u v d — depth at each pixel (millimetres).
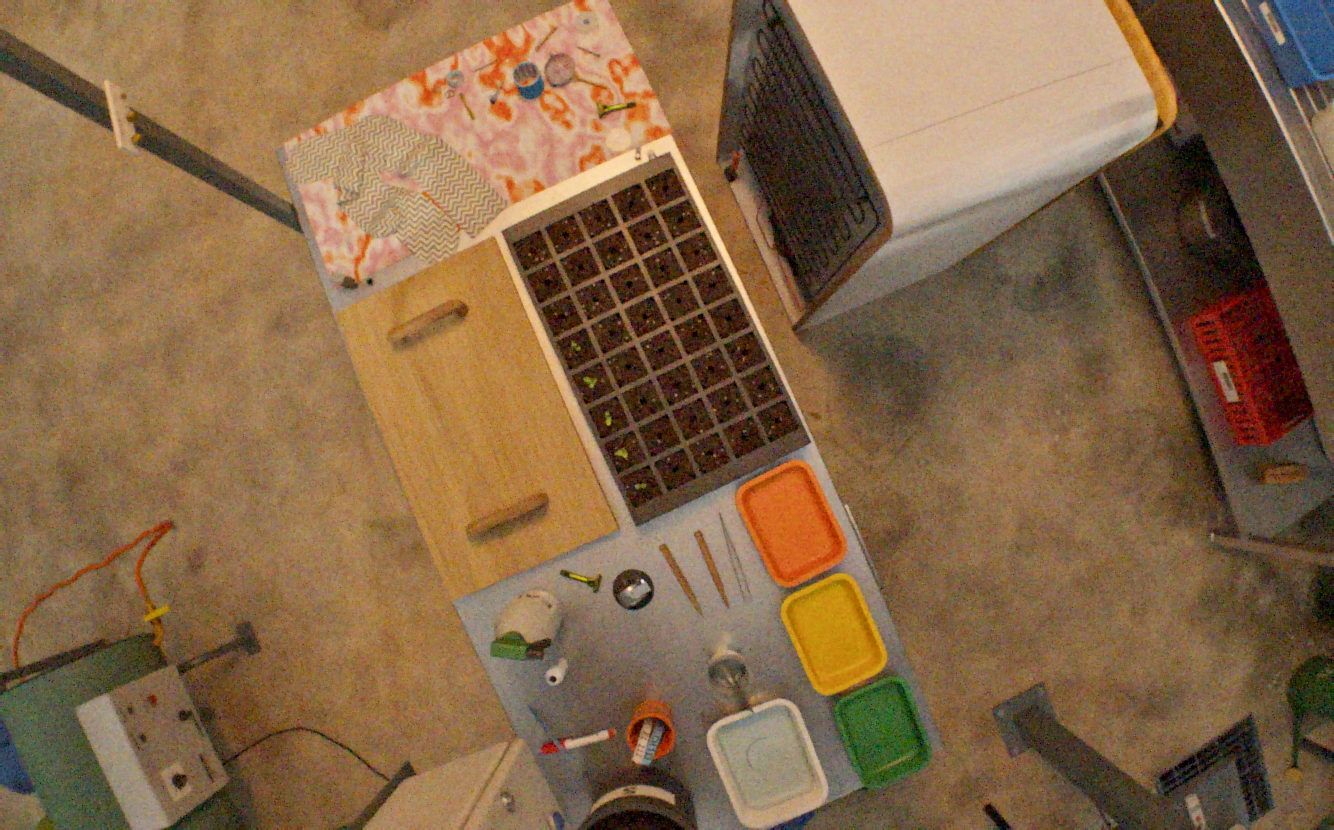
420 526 1249
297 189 1299
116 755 1446
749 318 1233
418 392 1253
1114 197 1951
